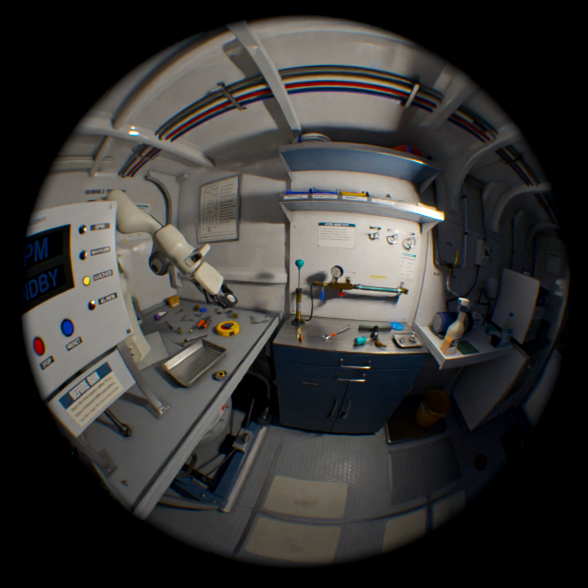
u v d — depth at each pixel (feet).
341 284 2.625
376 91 0.644
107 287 0.534
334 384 2.325
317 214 2.603
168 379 1.352
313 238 2.745
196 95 0.591
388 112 0.966
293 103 1.122
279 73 0.527
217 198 2.898
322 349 2.163
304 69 0.470
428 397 2.918
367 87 0.599
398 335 2.340
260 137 1.971
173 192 2.841
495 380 1.300
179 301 3.598
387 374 2.078
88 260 0.360
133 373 0.755
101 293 0.485
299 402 2.642
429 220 1.816
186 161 2.207
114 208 0.468
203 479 1.019
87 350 0.325
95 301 0.436
